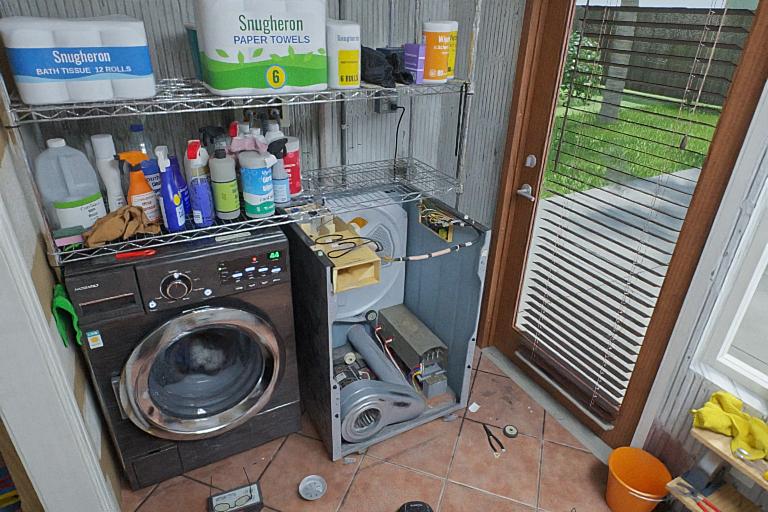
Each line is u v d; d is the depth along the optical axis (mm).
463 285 2114
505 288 2546
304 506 1859
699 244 1607
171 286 1543
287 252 1726
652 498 1726
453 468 2027
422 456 2077
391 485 1949
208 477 1962
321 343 1820
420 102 2597
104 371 1602
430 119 2673
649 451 1908
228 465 2014
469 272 2054
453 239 2110
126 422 1722
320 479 1940
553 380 2308
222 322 1670
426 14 2402
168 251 1594
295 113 2301
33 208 1478
